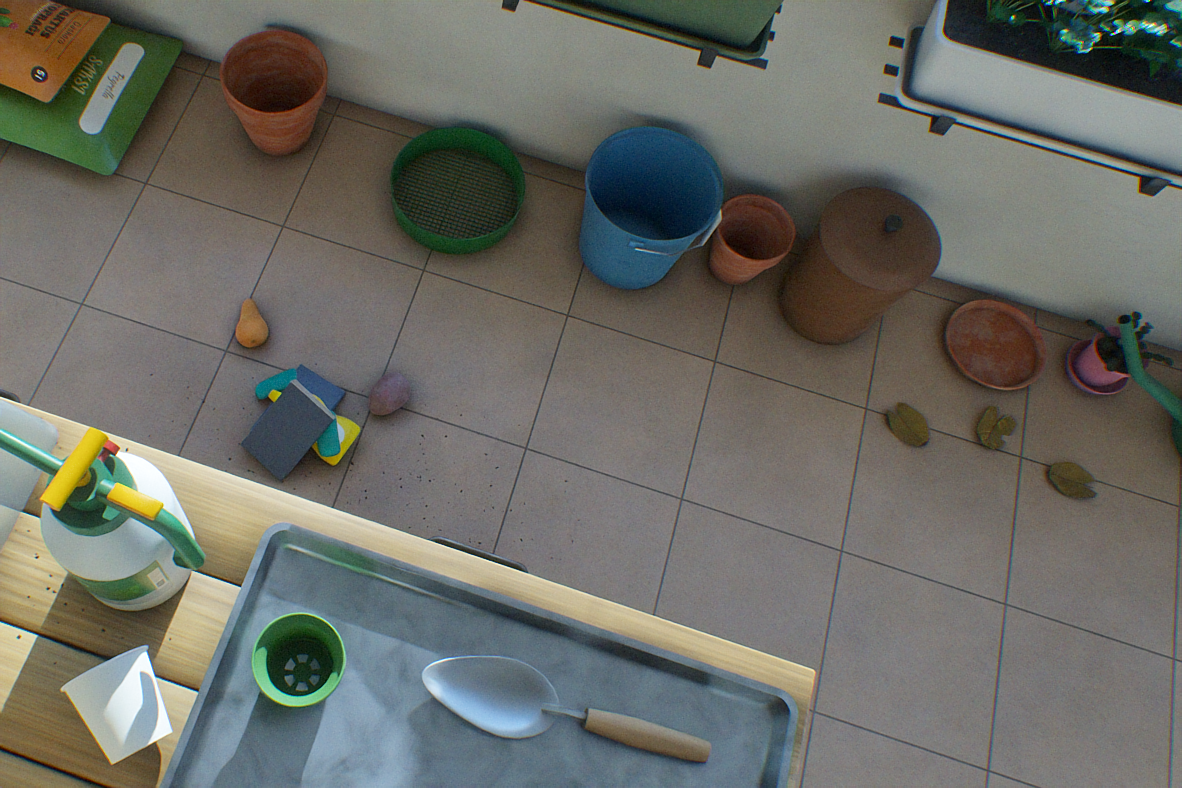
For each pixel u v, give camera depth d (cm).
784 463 213.6
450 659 105.0
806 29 185.5
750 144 215.0
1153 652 201.7
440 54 220.9
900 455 215.5
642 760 104.3
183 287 223.1
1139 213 198.1
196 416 211.6
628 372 220.1
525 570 121.5
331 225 230.9
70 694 98.5
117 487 86.1
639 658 106.9
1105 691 198.3
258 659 99.5
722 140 216.6
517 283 227.3
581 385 218.4
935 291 231.5
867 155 207.3
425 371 218.0
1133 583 207.0
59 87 221.0
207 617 108.2
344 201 233.5
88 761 102.1
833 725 193.4
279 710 104.6
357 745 103.6
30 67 220.4
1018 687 197.8
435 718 105.0
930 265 200.5
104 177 233.0
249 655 106.6
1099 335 219.1
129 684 98.0
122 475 90.8
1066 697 197.5
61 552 93.6
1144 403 222.9
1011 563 207.4
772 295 229.1
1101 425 220.4
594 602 110.7
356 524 112.8
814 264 208.0
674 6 167.0
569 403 216.6
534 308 225.1
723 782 103.9
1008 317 229.0
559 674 107.3
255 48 228.4
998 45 158.1
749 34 167.4
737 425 216.5
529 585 111.1
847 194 206.3
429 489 207.8
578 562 203.4
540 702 105.0
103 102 229.3
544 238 232.2
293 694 104.7
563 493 208.8
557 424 214.6
